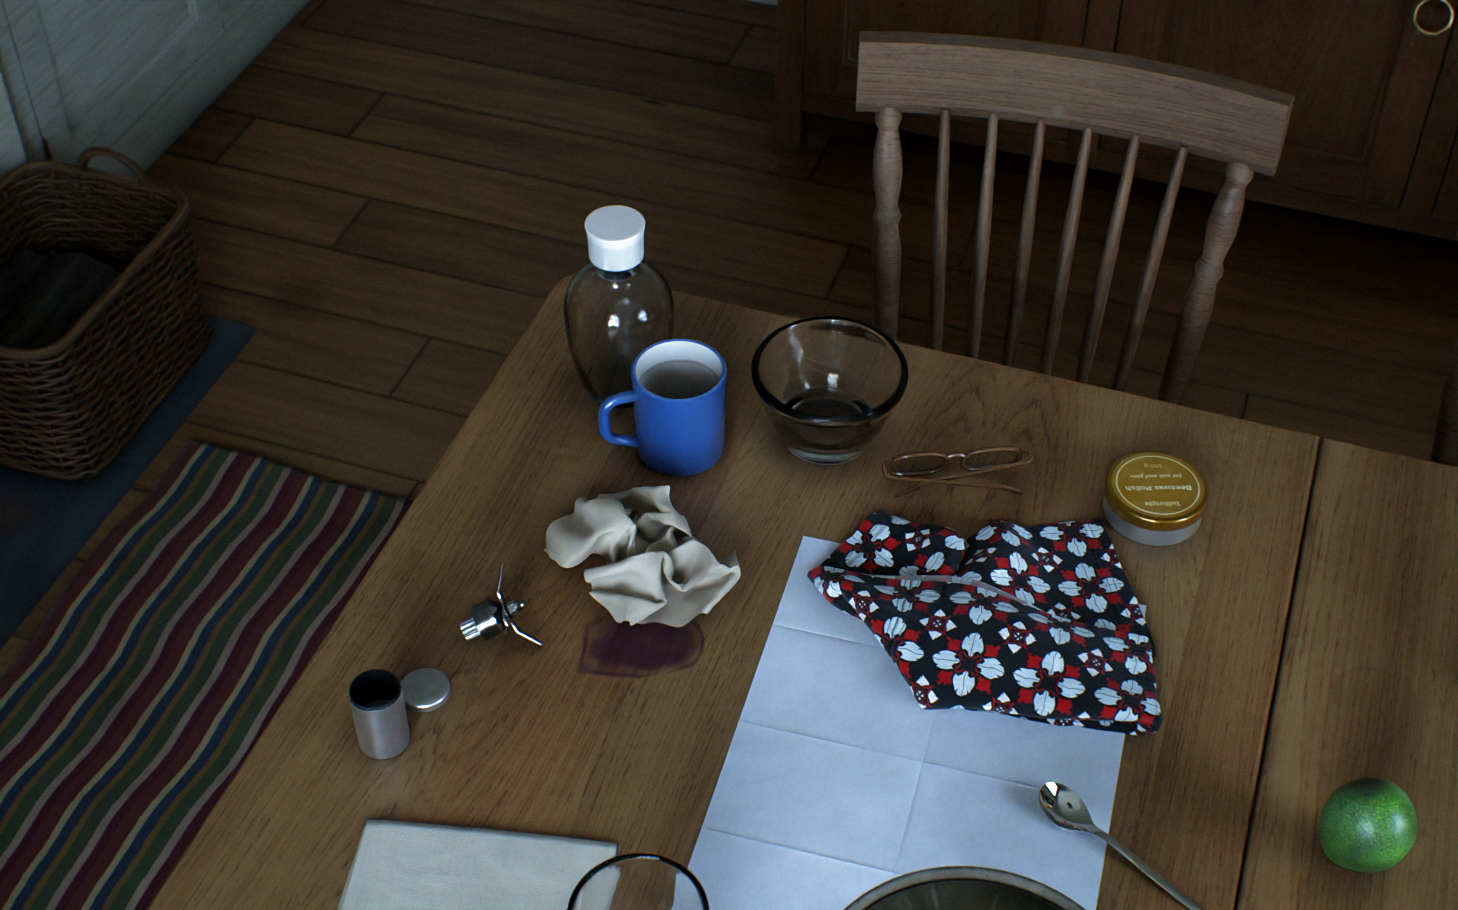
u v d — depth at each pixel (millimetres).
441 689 1556
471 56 3609
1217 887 1440
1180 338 2118
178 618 2600
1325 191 3101
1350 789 1397
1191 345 2118
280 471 2801
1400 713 1560
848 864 1450
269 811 1481
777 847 1461
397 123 3450
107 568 2661
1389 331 3064
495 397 1820
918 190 3321
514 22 3694
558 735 1535
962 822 1478
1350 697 1571
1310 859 1458
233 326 3026
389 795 1492
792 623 1621
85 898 2288
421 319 3062
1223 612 1636
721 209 3277
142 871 2314
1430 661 1599
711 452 1738
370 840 1458
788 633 1613
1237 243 3223
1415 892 1438
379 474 2811
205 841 1460
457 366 2982
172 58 3330
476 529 1697
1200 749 1532
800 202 3293
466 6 3734
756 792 1497
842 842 1464
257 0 3557
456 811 1482
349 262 3163
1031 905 1254
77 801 2385
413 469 2819
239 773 1506
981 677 1542
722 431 1741
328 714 1548
